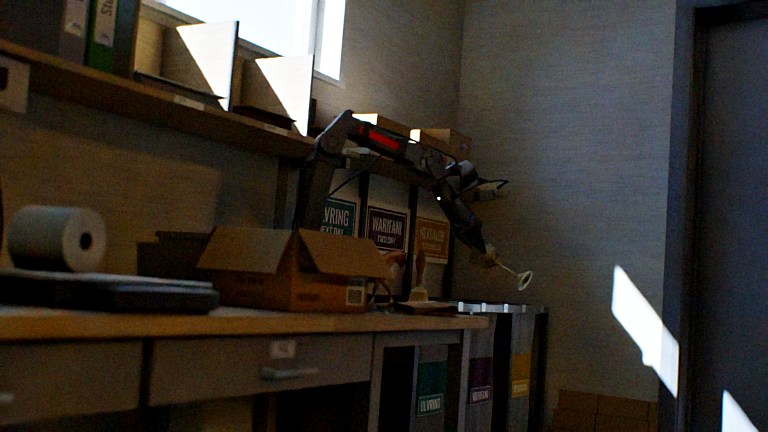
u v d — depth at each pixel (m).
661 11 3.130
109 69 1.621
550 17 3.360
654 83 3.113
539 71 3.359
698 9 3.077
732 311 3.032
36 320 0.992
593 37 3.257
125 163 2.003
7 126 1.733
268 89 2.249
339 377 1.600
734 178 3.078
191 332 1.214
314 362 1.529
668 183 3.031
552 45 3.343
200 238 1.896
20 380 1.010
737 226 3.055
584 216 3.197
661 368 2.973
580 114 3.250
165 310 1.283
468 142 3.139
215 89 1.942
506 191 3.377
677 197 3.009
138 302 1.124
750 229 3.031
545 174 3.298
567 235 3.223
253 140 2.176
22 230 1.238
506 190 3.377
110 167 1.964
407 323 1.761
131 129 2.017
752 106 3.074
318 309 1.607
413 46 3.196
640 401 3.004
